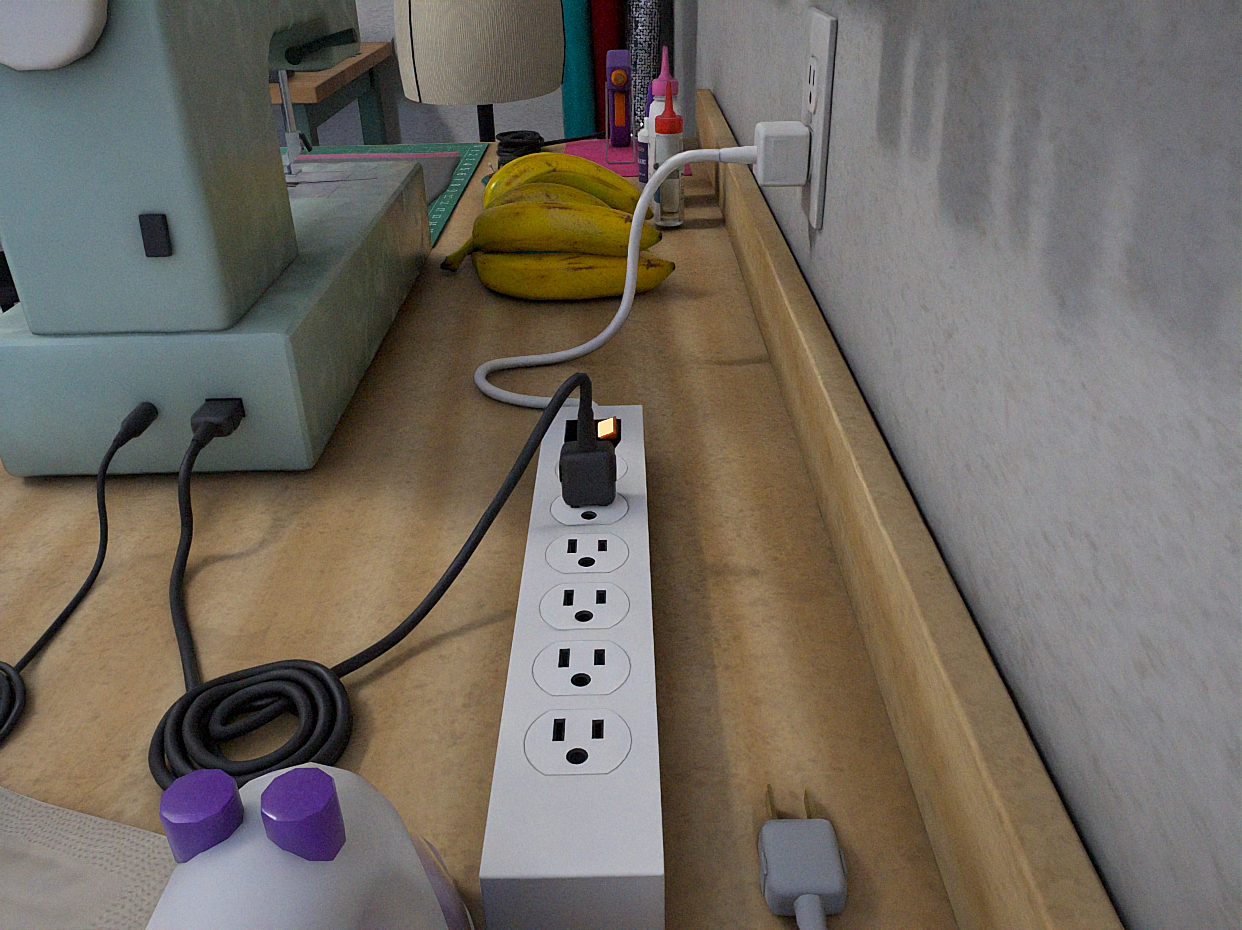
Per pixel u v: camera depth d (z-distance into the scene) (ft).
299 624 1.419
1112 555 0.795
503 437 1.906
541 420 1.389
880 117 1.485
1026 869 0.805
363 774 1.169
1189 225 0.676
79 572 1.543
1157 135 0.714
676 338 2.320
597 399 2.043
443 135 7.861
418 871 0.669
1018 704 0.998
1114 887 0.802
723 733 1.215
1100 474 0.813
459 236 3.081
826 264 1.911
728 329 2.362
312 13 2.122
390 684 1.305
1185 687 0.693
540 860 0.932
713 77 4.196
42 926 0.948
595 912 0.942
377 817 0.600
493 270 2.532
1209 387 0.657
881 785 1.138
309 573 1.528
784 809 1.111
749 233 2.505
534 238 2.456
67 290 1.617
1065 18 0.857
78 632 1.413
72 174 1.527
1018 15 0.959
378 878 0.581
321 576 1.520
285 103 2.436
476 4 4.357
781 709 1.249
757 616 1.412
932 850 1.058
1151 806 0.742
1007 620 1.023
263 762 1.145
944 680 1.004
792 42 2.235
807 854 0.998
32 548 1.605
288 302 1.769
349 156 4.072
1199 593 0.673
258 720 1.211
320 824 0.514
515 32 4.473
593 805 0.988
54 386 1.682
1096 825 0.832
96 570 1.519
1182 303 0.687
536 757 1.045
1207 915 0.670
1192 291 0.674
